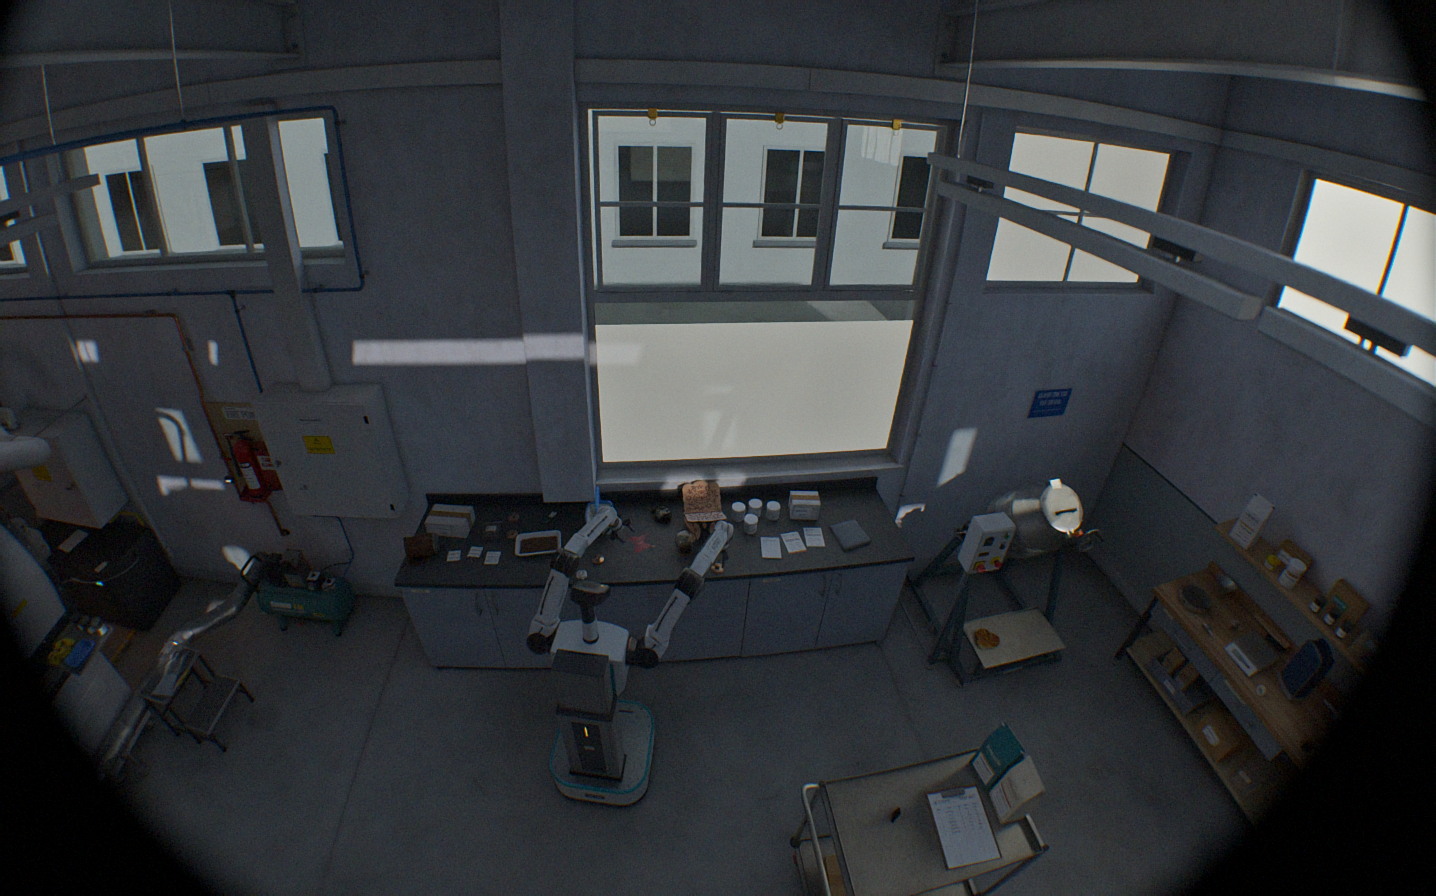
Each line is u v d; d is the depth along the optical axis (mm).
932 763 1807
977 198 1475
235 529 3026
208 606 2988
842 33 2309
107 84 1931
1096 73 2479
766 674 3029
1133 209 946
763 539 2934
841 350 3118
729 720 2752
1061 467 3565
